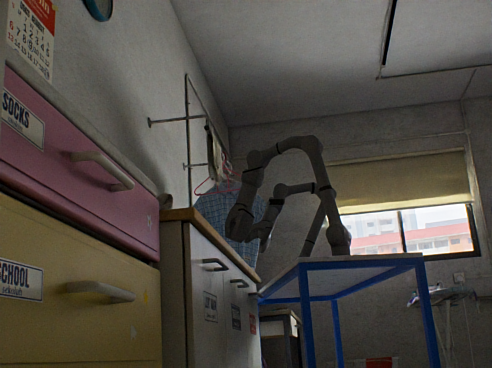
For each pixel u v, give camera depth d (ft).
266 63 14.516
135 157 8.364
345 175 17.202
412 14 12.872
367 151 17.439
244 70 14.782
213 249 4.977
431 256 16.403
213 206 10.509
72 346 2.360
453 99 17.465
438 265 16.204
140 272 3.336
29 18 5.496
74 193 2.538
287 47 13.845
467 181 16.641
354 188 17.038
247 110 17.146
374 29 13.355
